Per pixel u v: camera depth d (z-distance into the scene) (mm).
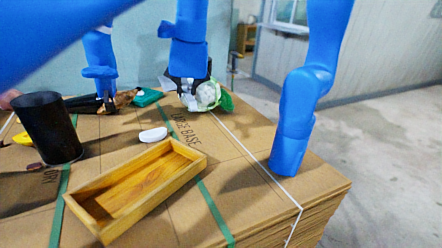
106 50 581
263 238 550
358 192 1624
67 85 1032
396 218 1442
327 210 651
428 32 3064
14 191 517
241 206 523
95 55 578
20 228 440
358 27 2350
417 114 2963
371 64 2854
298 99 491
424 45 3227
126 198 509
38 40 218
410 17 2687
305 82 463
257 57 3581
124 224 435
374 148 2159
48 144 554
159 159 637
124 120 836
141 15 1016
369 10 2286
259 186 584
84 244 421
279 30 2789
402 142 2295
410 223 1415
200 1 444
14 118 796
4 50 202
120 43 1038
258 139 783
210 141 752
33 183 542
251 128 848
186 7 448
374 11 2330
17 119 773
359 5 2181
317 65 495
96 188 512
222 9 1173
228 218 492
